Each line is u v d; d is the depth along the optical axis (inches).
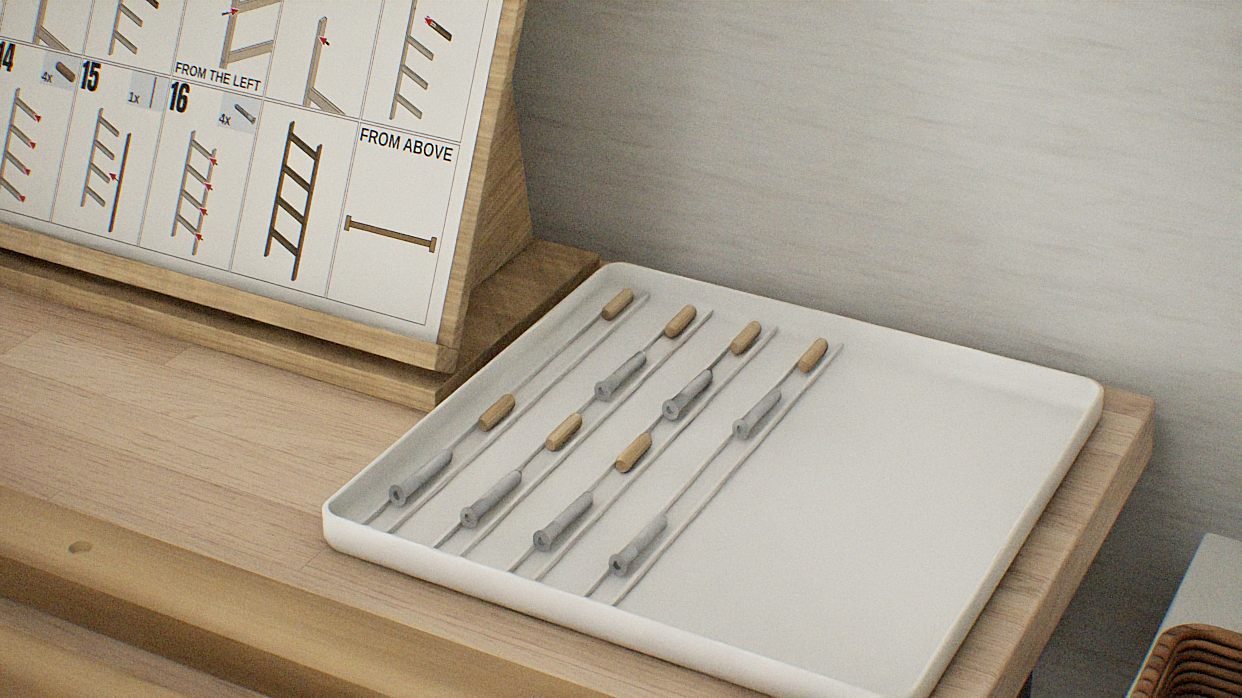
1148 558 48.87
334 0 47.56
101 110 49.94
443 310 45.81
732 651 37.04
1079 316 47.73
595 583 39.64
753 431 44.84
